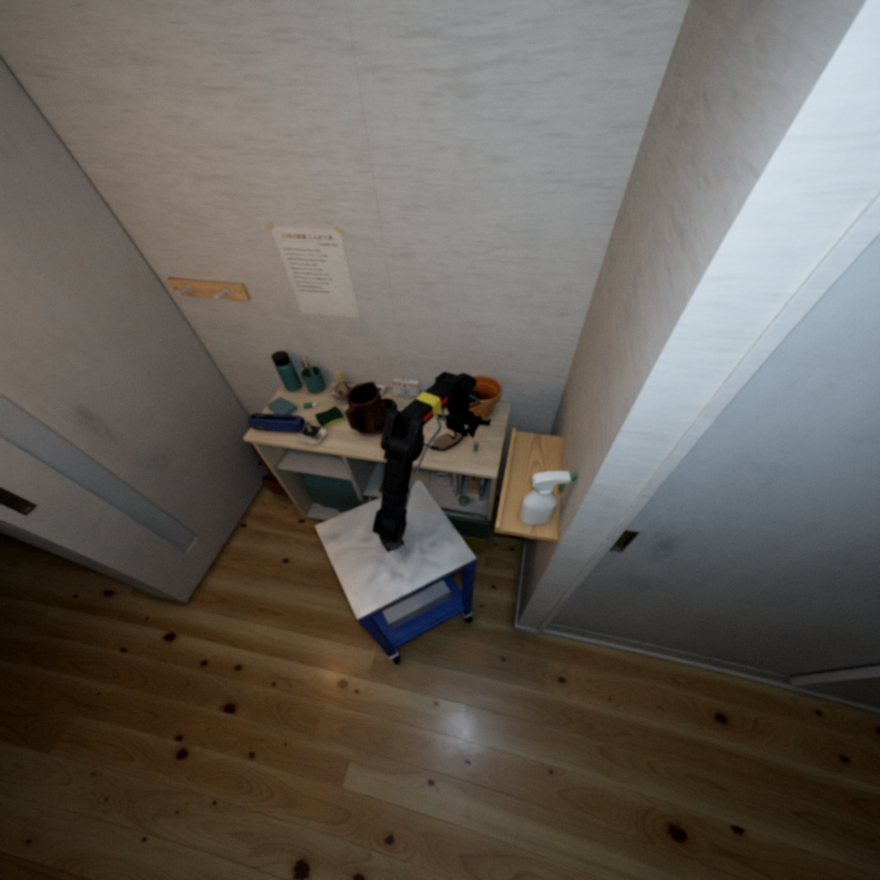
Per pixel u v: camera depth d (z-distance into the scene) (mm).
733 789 1328
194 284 1359
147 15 856
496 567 1834
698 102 519
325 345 1480
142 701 1550
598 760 1376
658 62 744
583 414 916
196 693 1555
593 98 794
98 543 1340
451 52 786
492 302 1189
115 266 1250
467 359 1389
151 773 1413
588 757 1381
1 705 1577
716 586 1046
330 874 1241
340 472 1622
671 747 1393
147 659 1644
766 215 342
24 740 1502
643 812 1297
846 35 267
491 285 1145
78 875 1282
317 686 1549
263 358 1613
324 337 1448
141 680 1596
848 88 283
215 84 913
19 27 930
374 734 1444
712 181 416
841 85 282
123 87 964
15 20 922
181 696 1552
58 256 1110
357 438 1413
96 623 1749
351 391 1327
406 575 1092
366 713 1486
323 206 1066
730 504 751
